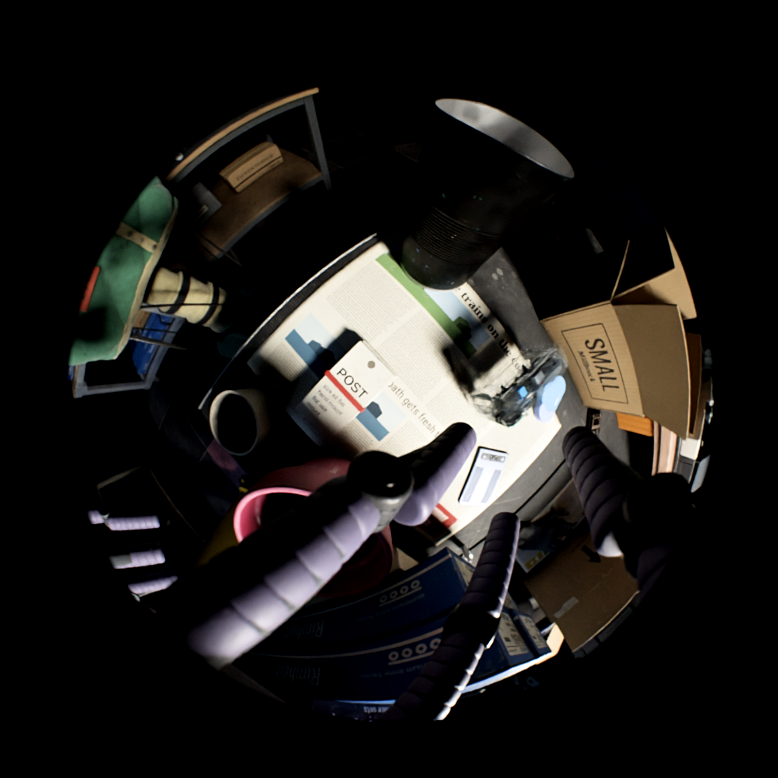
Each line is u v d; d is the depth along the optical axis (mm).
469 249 135
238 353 225
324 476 143
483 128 51
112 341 109
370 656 88
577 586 196
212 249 623
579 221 209
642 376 120
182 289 286
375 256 224
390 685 52
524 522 287
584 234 234
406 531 268
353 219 903
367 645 103
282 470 144
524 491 277
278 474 136
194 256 611
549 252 199
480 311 241
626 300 198
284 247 894
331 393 215
